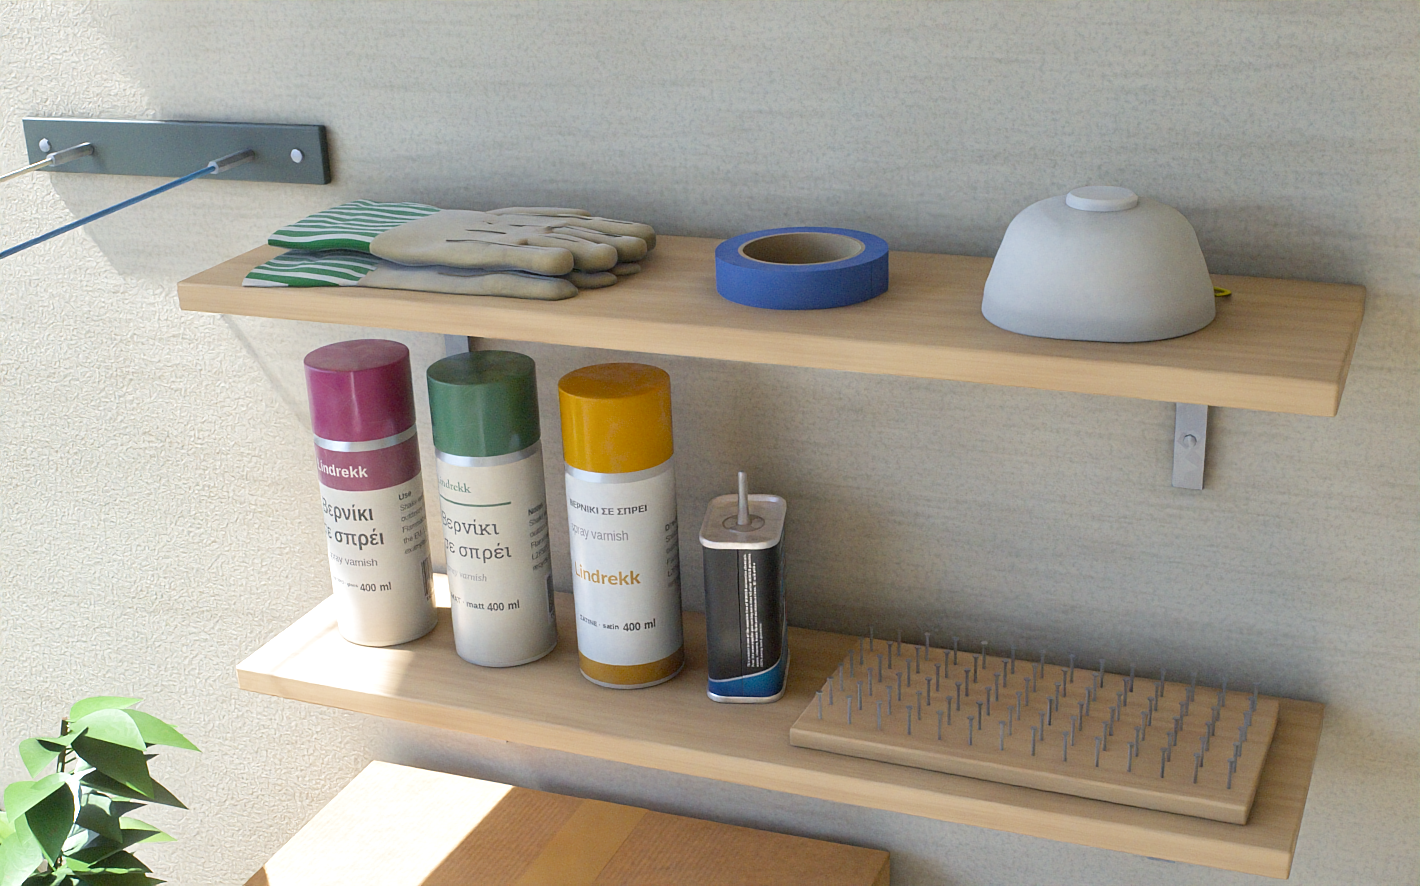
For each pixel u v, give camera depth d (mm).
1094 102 1011
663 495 1100
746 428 1174
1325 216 984
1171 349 894
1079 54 1004
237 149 1237
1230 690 1102
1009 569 1138
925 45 1036
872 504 1159
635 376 1097
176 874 1554
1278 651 1088
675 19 1089
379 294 1041
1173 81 990
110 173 1288
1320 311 942
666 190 1134
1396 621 1053
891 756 1039
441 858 1249
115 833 1230
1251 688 1104
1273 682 1097
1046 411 1090
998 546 1135
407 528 1182
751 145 1101
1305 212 988
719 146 1109
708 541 1077
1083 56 1004
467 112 1168
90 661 1496
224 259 1287
